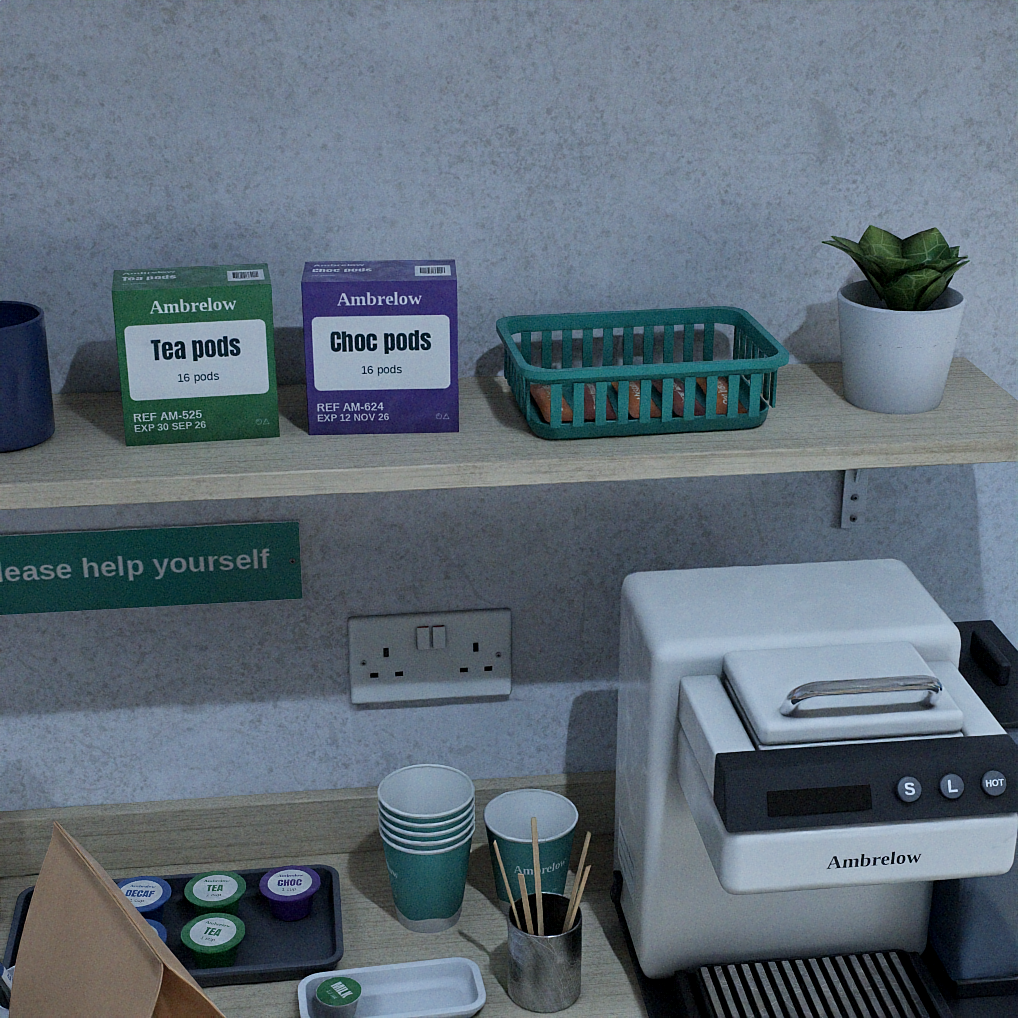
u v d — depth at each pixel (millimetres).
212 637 1512
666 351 1420
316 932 1479
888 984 1384
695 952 1378
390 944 1468
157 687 1525
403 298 1277
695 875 1349
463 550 1510
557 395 1278
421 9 1328
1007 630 1610
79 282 1377
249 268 1305
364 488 1258
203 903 1467
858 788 1166
